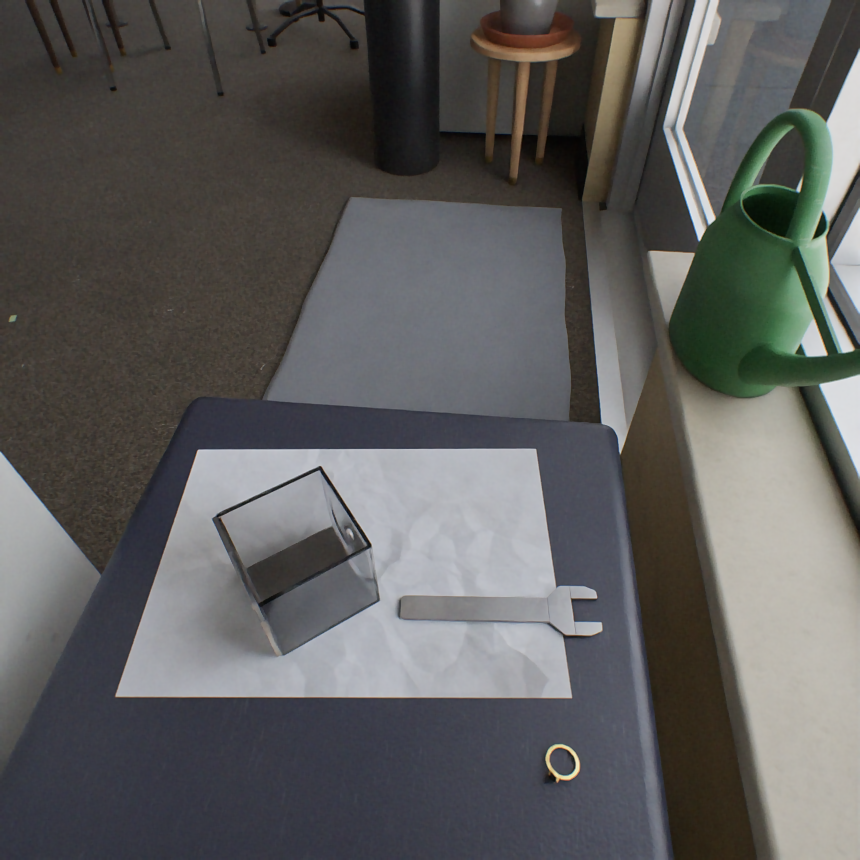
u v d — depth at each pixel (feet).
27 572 1.622
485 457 1.756
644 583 2.622
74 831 1.160
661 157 4.734
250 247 5.298
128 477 3.633
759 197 1.798
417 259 5.109
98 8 10.309
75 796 1.198
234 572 1.520
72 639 1.419
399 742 1.257
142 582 1.506
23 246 5.352
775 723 1.231
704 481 1.636
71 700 1.320
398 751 1.245
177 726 1.282
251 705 1.309
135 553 1.560
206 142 6.730
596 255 5.150
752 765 1.190
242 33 9.306
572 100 6.228
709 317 1.769
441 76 6.213
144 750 1.252
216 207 5.769
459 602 1.448
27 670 1.652
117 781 1.215
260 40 8.524
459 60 6.087
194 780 1.215
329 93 7.644
